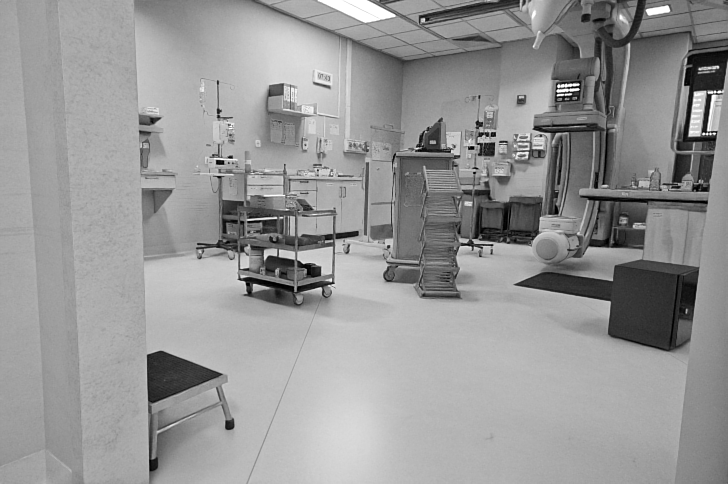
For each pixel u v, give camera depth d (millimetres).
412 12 6136
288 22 6378
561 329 3017
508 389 2126
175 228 5360
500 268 5046
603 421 1874
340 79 7326
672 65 6824
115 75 1202
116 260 1250
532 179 7284
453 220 3667
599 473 1540
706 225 577
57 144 1162
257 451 1597
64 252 1195
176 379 1654
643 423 1871
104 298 1236
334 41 7132
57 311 1281
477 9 5787
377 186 5528
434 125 4227
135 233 1282
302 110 6412
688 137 4990
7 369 1313
